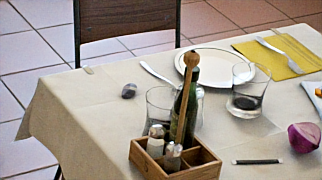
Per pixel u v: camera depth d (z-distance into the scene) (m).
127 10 2.470
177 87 2.044
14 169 2.920
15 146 3.029
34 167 2.942
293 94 2.080
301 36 2.342
